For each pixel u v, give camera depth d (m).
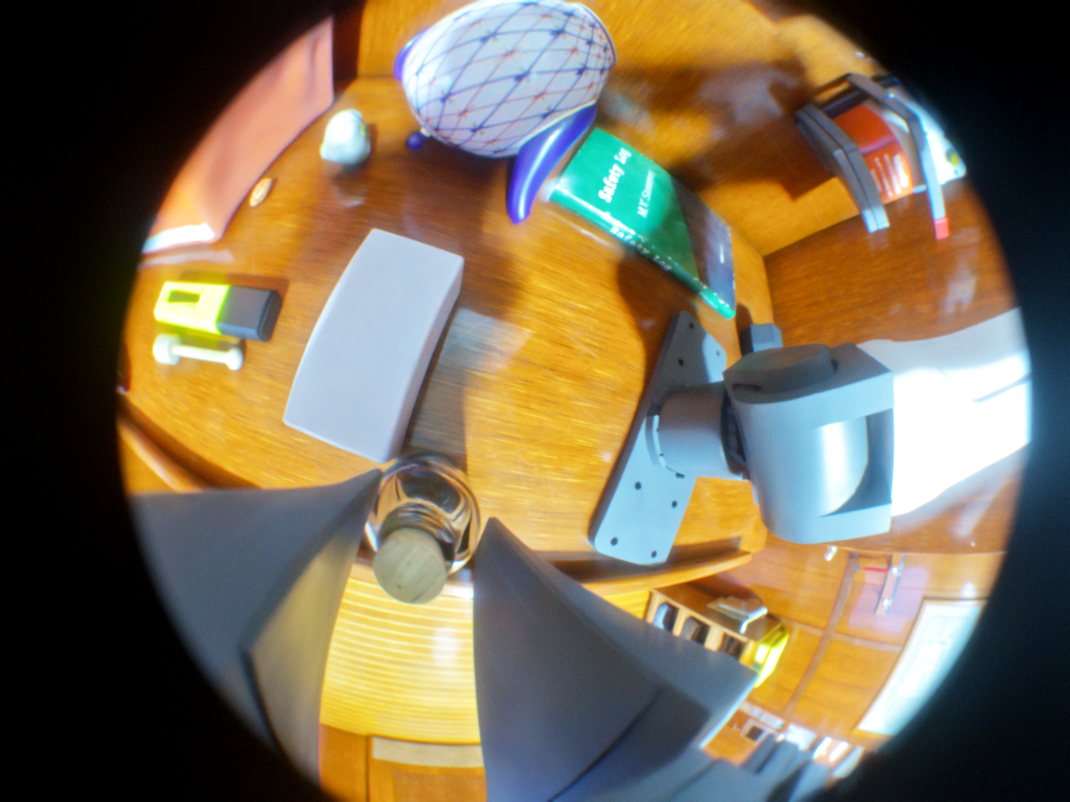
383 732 0.494
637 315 0.205
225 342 0.073
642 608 1.236
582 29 0.052
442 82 0.065
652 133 0.213
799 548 0.832
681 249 0.220
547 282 0.174
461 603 0.874
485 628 0.053
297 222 0.096
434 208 0.143
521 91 0.082
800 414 0.073
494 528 0.073
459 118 0.091
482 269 0.155
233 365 0.073
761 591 0.909
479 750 0.643
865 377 0.055
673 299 0.227
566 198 0.175
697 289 0.231
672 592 1.175
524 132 0.114
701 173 0.251
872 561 0.507
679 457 0.163
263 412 0.089
